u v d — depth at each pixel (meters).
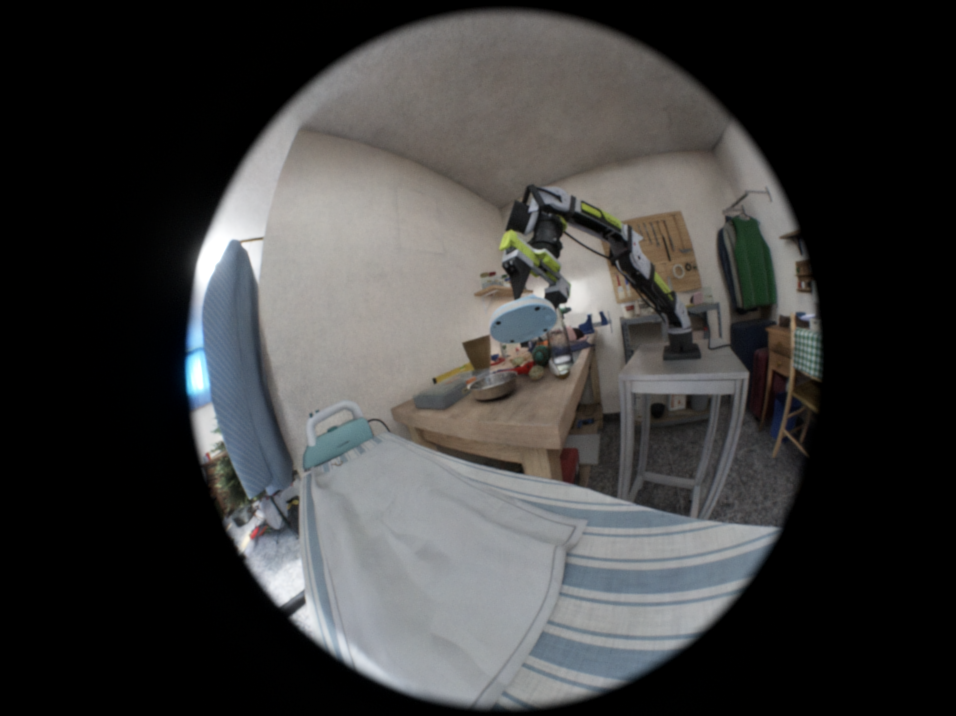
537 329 0.336
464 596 0.082
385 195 0.677
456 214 1.170
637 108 0.404
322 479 0.223
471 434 0.417
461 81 0.342
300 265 0.370
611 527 0.117
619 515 0.125
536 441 0.327
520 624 0.056
